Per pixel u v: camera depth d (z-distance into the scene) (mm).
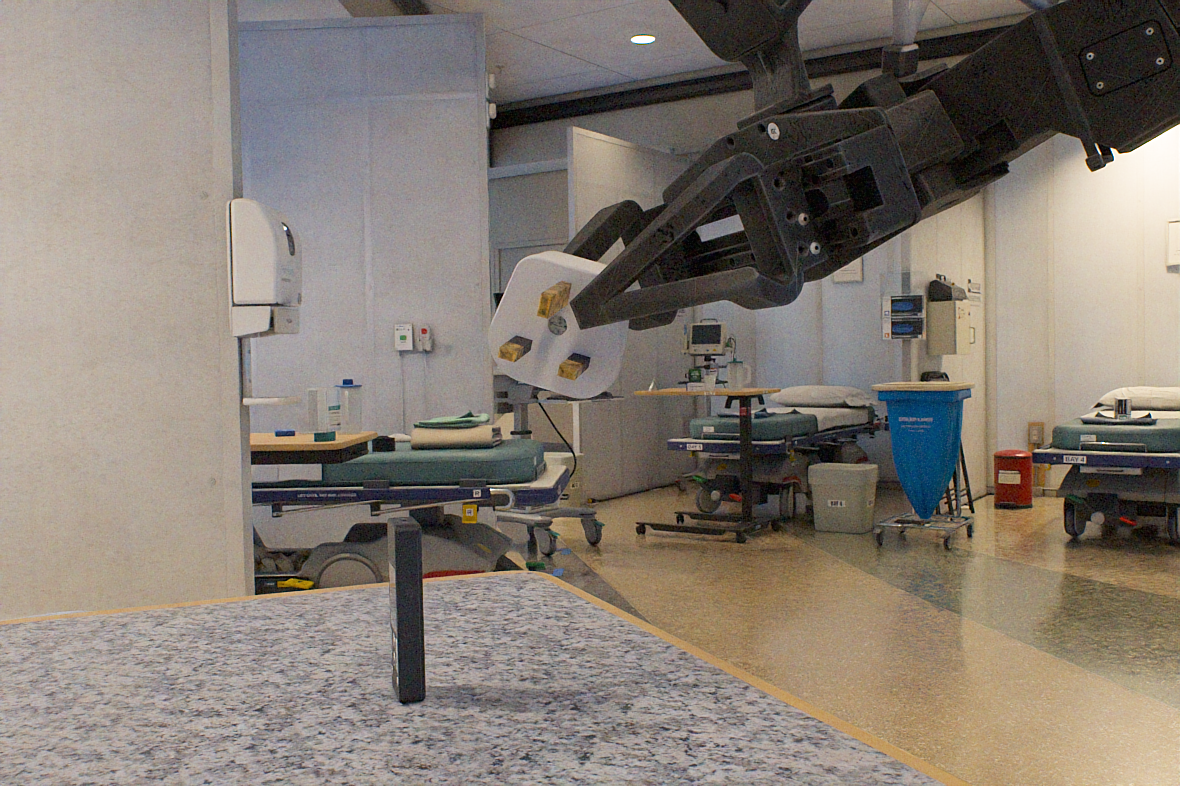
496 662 795
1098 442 5920
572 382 402
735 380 6446
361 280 5424
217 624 926
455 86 5366
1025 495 7528
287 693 731
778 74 444
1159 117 431
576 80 9198
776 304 383
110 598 2313
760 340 9277
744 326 9352
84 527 2311
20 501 2316
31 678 778
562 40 8016
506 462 4259
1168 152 7575
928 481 6202
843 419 7959
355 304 5429
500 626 900
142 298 2288
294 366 5458
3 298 2304
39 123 2288
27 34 2283
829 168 377
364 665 794
